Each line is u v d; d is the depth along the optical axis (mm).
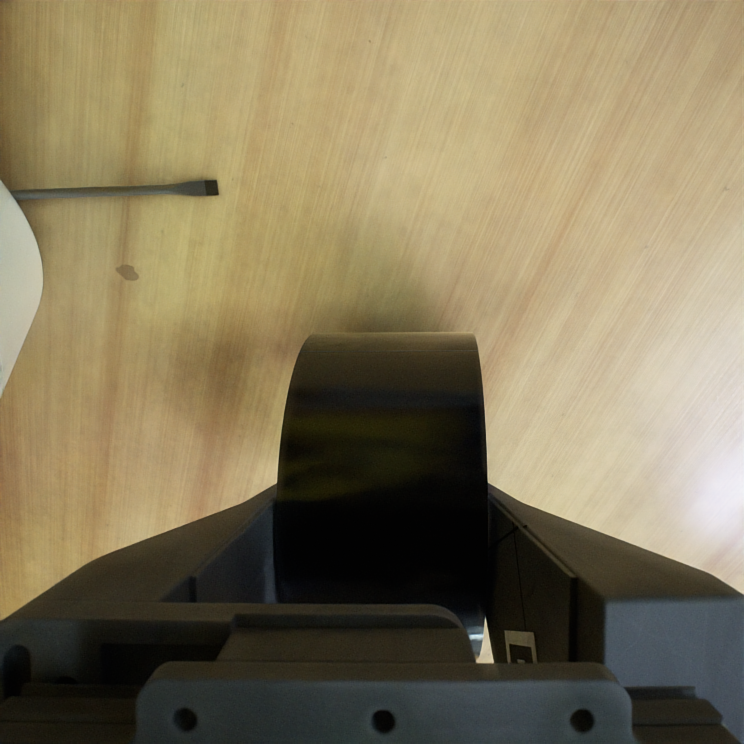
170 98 163
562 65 151
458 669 54
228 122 165
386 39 151
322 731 53
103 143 171
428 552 118
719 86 150
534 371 198
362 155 166
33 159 175
